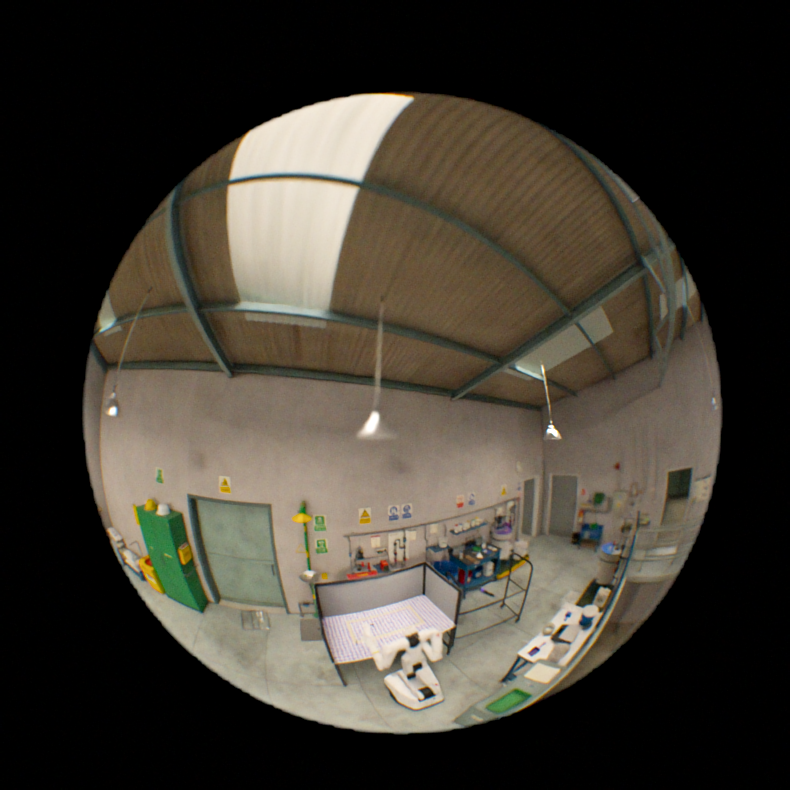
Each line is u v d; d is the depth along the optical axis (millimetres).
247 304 1436
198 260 786
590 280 1256
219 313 1434
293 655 1033
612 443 3251
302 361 2595
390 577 2032
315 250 1168
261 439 2392
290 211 797
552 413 5074
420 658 907
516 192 687
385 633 1391
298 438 2628
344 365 2841
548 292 1428
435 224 1058
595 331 2017
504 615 1945
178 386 1838
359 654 1021
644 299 1070
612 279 1045
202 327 1299
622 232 496
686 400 1164
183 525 1501
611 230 576
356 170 609
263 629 1319
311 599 2154
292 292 1508
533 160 355
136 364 1288
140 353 1230
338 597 1694
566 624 829
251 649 788
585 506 3555
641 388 2512
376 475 3028
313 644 1377
